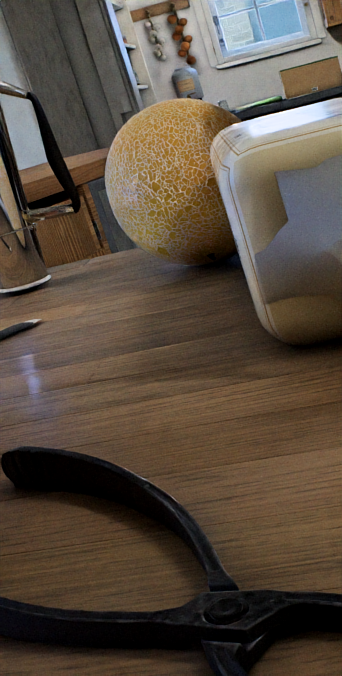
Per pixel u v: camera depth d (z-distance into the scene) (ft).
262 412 1.118
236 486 0.929
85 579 0.817
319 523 0.810
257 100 18.735
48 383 1.502
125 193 2.044
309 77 17.207
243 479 0.941
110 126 9.565
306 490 0.880
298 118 1.406
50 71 8.372
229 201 1.248
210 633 0.649
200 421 1.142
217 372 1.326
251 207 1.220
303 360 1.279
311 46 18.179
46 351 1.731
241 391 1.216
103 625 0.689
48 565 0.862
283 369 1.262
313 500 0.856
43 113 2.344
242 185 1.213
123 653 0.689
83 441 1.180
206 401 1.212
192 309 1.767
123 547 0.860
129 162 2.030
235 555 0.792
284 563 0.758
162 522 0.881
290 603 0.649
